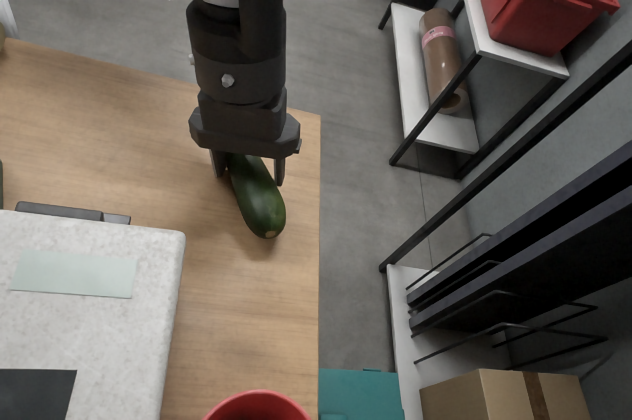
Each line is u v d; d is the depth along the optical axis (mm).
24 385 289
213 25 384
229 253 522
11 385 287
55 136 527
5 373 289
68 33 1738
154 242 360
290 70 2028
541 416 1139
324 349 1443
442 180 1989
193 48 414
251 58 400
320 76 2072
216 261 513
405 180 1920
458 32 2287
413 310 1489
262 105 458
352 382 1185
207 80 424
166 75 1788
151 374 314
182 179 551
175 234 369
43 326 308
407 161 1980
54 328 310
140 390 308
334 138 1910
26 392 288
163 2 1981
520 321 1438
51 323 311
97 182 515
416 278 1591
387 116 2083
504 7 1422
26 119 526
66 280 326
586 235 960
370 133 1994
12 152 502
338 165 1843
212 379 452
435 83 1885
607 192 967
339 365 1434
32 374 293
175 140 575
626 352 1185
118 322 324
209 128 485
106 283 334
